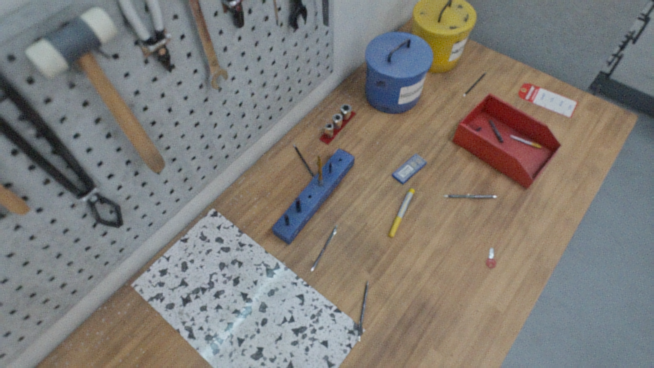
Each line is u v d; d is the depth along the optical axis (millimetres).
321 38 1037
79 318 910
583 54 1372
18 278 699
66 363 874
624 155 2202
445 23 1188
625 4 1200
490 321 899
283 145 1162
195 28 710
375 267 969
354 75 1299
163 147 804
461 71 1297
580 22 1311
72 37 514
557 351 1703
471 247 990
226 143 959
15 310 755
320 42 1043
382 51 1133
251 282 955
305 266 974
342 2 1057
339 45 1162
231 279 960
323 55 1088
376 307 921
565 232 1004
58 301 804
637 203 2051
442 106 1224
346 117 1189
